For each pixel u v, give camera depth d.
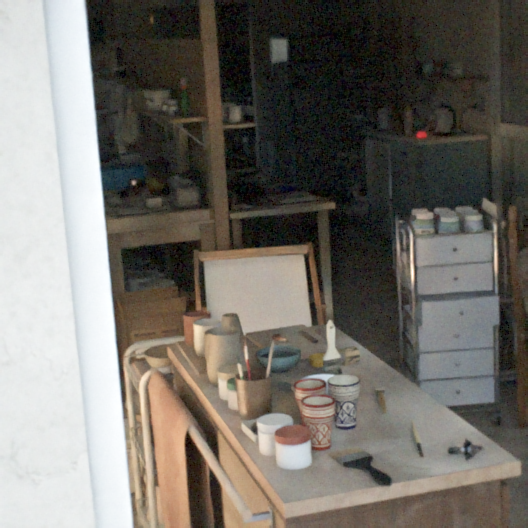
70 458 0.825
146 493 4.080
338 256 8.630
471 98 8.503
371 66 10.116
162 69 7.358
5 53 0.756
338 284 7.727
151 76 7.784
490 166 8.330
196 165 6.668
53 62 0.776
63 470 0.825
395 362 5.924
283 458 2.457
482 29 8.199
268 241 9.386
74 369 0.813
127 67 8.678
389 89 9.868
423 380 5.217
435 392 4.889
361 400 2.872
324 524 2.331
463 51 8.541
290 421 2.541
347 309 7.054
